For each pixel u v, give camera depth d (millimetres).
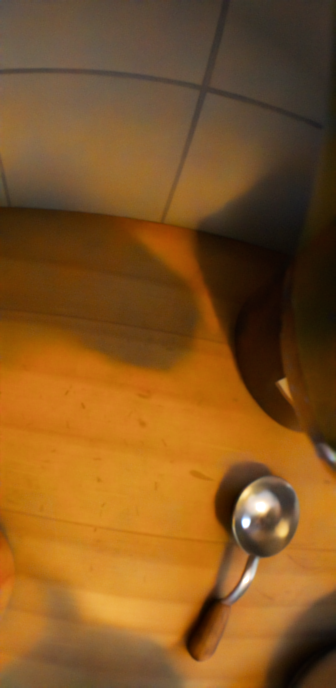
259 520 146
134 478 164
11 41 91
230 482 154
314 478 144
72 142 143
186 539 153
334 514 137
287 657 125
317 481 143
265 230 157
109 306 183
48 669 151
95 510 164
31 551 166
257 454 154
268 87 75
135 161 145
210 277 176
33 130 140
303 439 149
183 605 146
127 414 171
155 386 171
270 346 129
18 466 175
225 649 136
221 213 159
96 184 169
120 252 188
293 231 147
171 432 165
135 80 98
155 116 114
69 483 169
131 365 175
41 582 162
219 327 170
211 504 154
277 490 140
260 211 145
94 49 88
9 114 132
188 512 156
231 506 152
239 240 175
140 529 159
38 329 187
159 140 126
